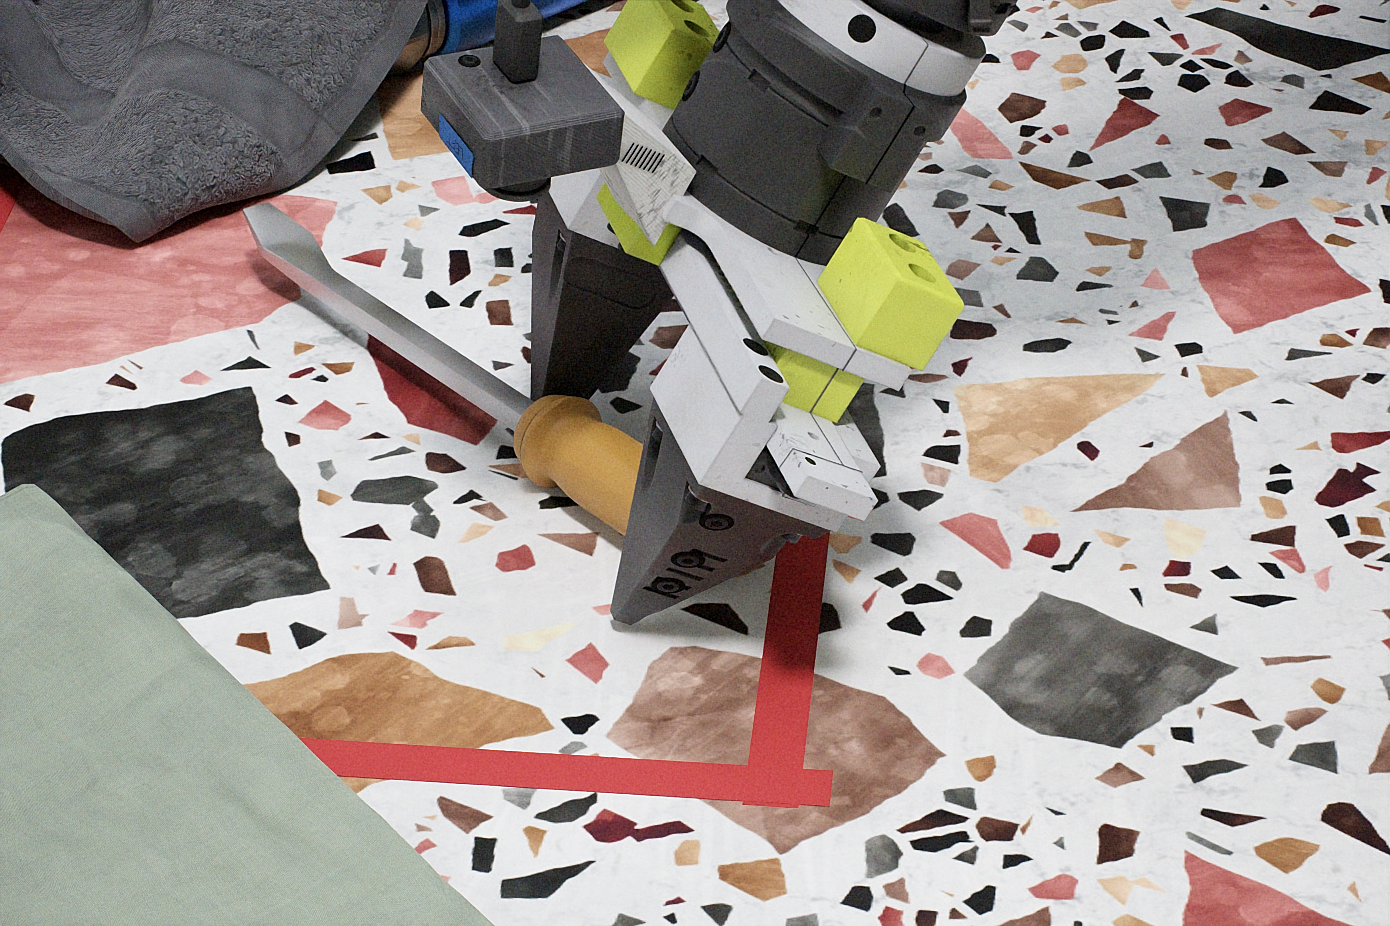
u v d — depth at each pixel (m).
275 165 1.048
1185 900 0.793
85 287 1.012
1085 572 0.897
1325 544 0.908
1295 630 0.877
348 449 0.943
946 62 0.826
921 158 1.076
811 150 0.830
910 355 0.820
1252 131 1.091
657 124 0.877
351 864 0.784
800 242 0.842
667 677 0.861
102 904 0.778
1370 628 0.878
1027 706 0.851
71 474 0.933
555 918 0.787
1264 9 1.160
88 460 0.939
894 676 0.861
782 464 0.798
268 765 0.810
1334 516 0.918
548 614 0.882
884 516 0.918
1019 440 0.947
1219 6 1.162
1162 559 0.902
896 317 0.813
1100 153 1.079
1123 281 1.016
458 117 0.800
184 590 0.890
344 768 0.831
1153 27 1.149
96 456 0.940
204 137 1.034
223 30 1.059
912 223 1.043
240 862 0.788
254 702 0.828
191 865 0.788
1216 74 1.122
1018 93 1.111
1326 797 0.823
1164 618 0.881
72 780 0.813
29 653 0.847
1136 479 0.932
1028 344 0.988
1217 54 1.134
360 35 1.073
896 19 0.829
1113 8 1.161
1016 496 0.925
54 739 0.824
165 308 1.003
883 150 0.823
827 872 0.800
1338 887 0.796
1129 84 1.116
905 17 0.829
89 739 0.823
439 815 0.817
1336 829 0.813
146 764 0.814
